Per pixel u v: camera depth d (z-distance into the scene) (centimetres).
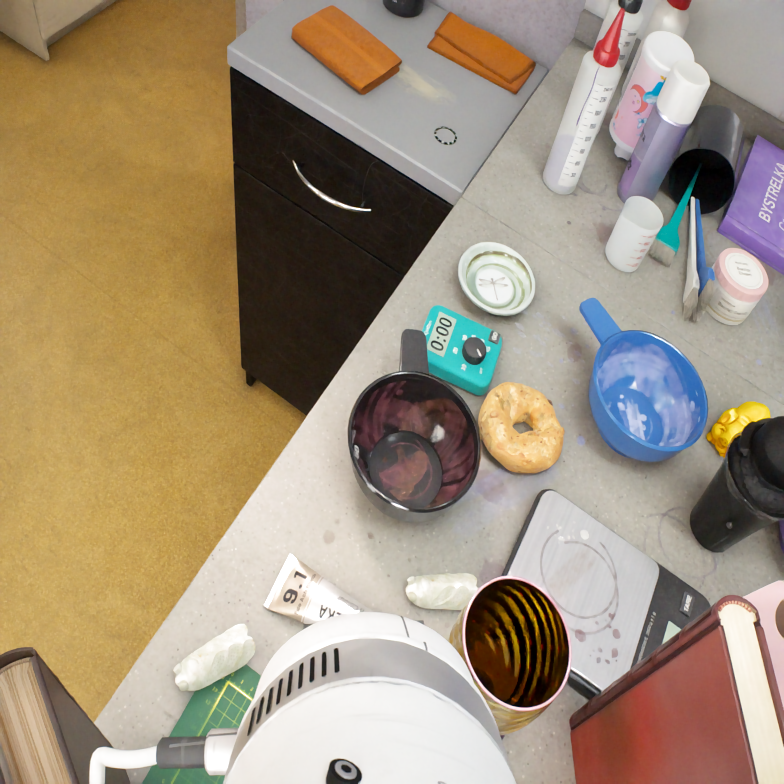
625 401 77.1
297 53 111.2
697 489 73.6
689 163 101.2
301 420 176.0
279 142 116.3
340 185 114.5
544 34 117.5
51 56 228.9
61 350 174.7
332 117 106.3
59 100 219.1
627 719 49.4
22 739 32.0
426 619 62.1
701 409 72.0
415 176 104.3
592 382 72.1
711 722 39.5
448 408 68.6
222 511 160.8
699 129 92.6
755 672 38.8
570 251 88.3
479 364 74.4
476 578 63.3
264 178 123.9
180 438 168.1
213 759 19.4
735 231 93.5
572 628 61.6
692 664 41.8
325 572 62.8
